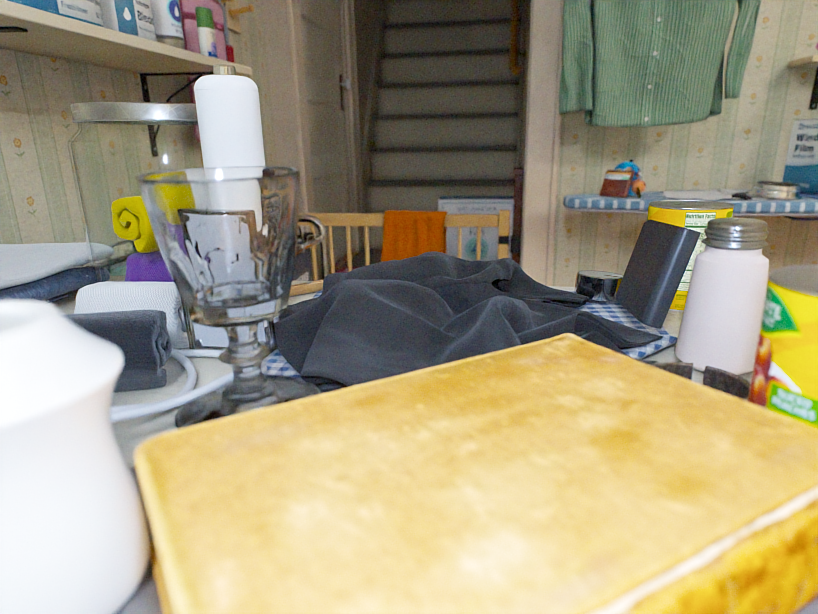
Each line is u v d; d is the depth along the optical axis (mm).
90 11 986
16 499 187
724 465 214
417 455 222
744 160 1875
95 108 519
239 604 153
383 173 3739
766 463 215
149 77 1454
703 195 1701
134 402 396
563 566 165
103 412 214
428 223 2092
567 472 210
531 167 1960
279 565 167
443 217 2070
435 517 186
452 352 440
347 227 2149
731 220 411
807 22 1747
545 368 303
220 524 185
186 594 157
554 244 2039
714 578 169
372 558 169
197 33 1511
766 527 186
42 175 1132
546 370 301
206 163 501
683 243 470
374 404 265
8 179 1058
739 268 401
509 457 220
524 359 316
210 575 163
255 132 501
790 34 1761
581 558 168
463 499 195
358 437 236
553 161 1938
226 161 493
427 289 542
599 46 1615
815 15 1739
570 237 2024
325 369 390
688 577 166
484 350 412
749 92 1819
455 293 557
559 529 180
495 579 160
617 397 269
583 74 1652
